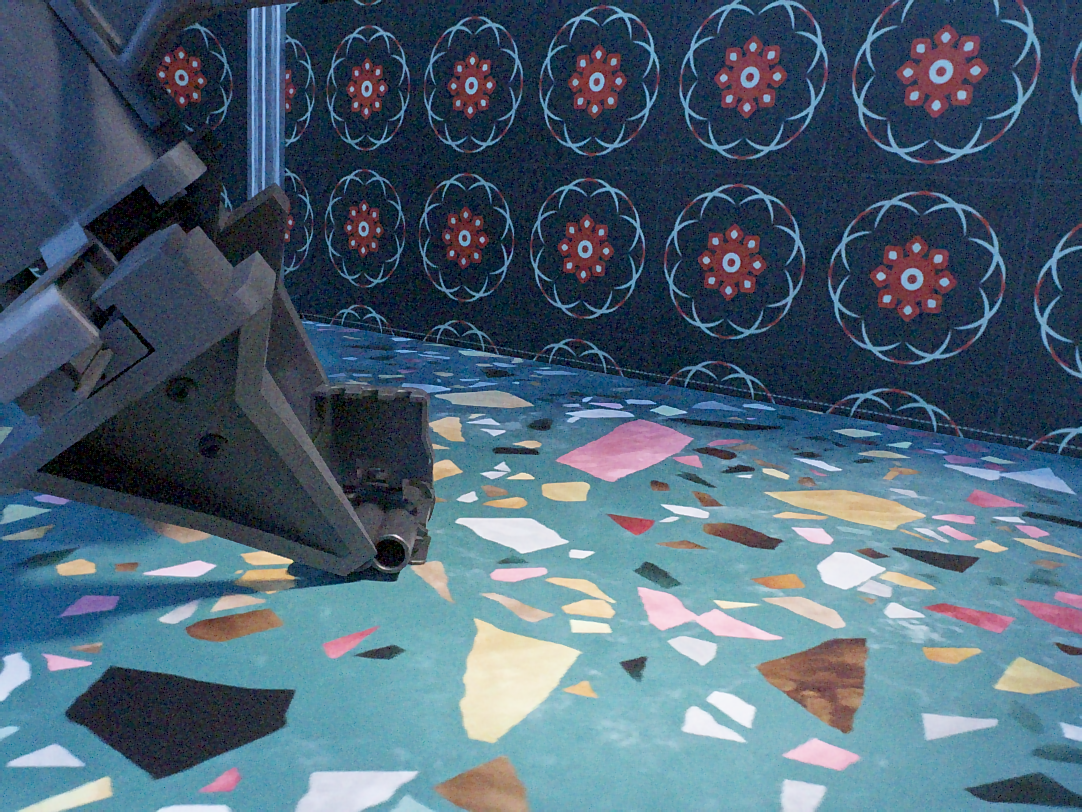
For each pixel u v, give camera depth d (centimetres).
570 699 18.8
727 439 41.7
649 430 42.5
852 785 16.5
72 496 19.0
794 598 24.5
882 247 46.1
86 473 19.2
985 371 44.1
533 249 58.6
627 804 15.6
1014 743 18.2
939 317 45.0
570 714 18.2
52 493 18.7
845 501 33.5
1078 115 40.6
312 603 22.5
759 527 30.0
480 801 15.4
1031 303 42.6
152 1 20.5
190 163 19.7
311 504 22.4
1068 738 18.5
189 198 21.8
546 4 55.8
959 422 45.1
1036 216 42.0
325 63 67.3
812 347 48.9
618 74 53.5
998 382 43.8
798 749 17.5
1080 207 41.0
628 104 53.4
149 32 19.6
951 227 44.2
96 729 16.8
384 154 65.0
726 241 50.9
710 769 16.7
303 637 20.7
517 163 58.5
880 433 44.9
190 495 21.1
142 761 15.9
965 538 30.2
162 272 16.6
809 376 49.1
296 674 19.1
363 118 65.8
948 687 20.3
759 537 29.1
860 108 45.9
